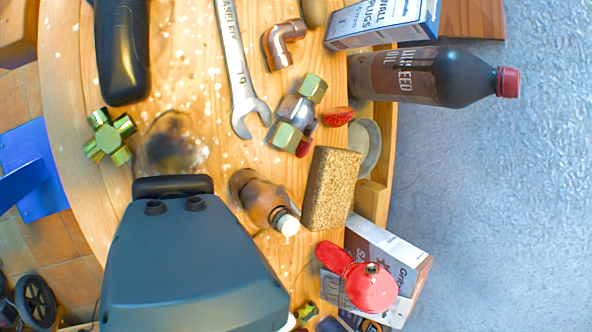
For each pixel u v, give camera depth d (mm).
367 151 400
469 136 284
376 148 390
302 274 337
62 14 81
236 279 94
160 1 131
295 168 268
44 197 558
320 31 229
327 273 350
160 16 137
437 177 350
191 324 71
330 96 265
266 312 91
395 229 465
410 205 418
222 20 163
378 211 380
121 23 104
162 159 179
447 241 352
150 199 157
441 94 197
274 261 294
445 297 368
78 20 94
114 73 115
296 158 265
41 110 482
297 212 281
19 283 389
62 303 651
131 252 93
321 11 196
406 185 415
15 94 370
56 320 544
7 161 398
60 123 113
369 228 357
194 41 163
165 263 93
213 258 106
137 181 166
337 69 259
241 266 104
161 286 78
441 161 338
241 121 206
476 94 175
